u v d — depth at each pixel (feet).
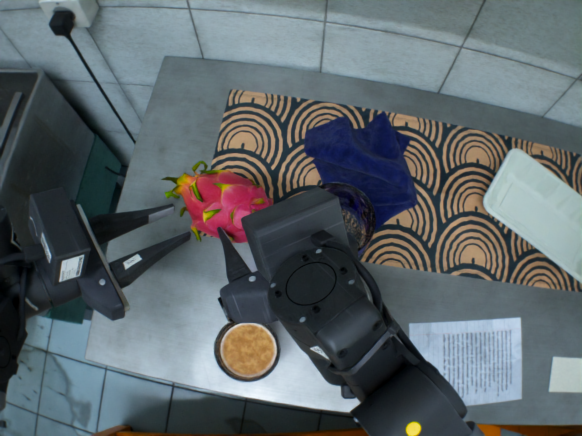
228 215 1.560
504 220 2.117
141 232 2.259
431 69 2.294
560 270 2.187
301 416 3.893
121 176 3.974
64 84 3.032
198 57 2.549
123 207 2.296
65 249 1.112
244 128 2.407
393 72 2.393
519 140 2.391
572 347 2.075
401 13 1.934
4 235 1.139
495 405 2.009
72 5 1.957
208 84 2.488
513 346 2.088
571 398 1.999
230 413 3.901
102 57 2.646
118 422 3.859
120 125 3.613
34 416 3.844
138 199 2.307
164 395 3.941
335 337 0.860
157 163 2.360
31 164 2.702
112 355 2.091
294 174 2.334
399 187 2.206
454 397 0.867
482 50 2.045
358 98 2.458
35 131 2.677
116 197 4.461
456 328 2.120
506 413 1.995
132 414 3.885
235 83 2.487
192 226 1.656
